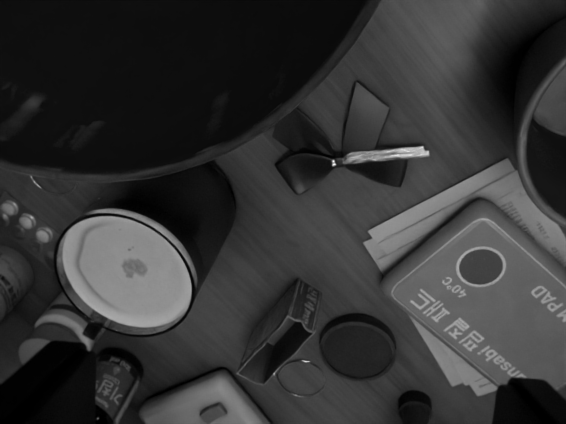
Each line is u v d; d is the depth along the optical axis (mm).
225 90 274
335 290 440
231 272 449
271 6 300
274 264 439
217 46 309
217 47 309
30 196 447
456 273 389
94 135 274
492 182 377
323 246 424
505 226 370
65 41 319
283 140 383
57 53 312
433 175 384
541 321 395
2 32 305
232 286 455
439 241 383
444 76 353
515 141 272
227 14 324
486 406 469
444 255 384
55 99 291
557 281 380
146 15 340
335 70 362
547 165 316
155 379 518
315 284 441
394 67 356
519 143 267
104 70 312
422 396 468
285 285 446
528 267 378
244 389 505
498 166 372
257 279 448
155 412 507
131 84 304
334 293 442
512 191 377
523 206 380
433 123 368
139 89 301
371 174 389
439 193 387
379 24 345
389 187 393
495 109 357
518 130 266
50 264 473
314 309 423
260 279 447
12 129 270
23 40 309
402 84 360
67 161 258
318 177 395
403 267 400
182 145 251
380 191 396
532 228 387
